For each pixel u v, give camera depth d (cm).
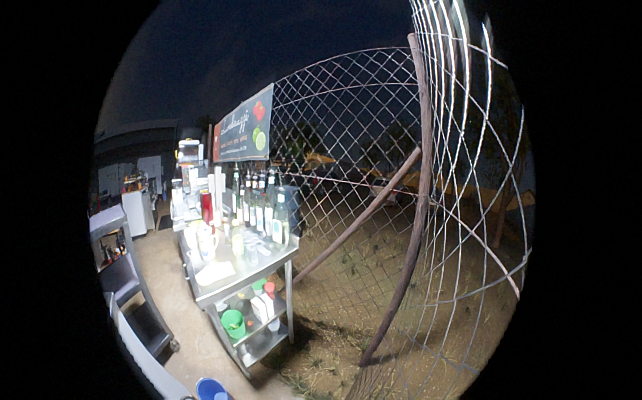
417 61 36.1
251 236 80.2
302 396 46.5
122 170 209.3
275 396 43.5
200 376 32.9
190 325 71.5
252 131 102.2
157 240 163.6
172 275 115.1
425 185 44.8
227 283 42.5
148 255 115.9
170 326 54.7
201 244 49.6
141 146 361.7
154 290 74.8
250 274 50.2
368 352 64.1
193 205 117.0
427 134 41.5
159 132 495.1
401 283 53.0
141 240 133.4
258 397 39.2
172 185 630.2
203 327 77.8
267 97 89.7
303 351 83.9
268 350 70.5
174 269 126.5
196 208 104.1
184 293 101.8
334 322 109.3
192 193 118.3
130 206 109.8
